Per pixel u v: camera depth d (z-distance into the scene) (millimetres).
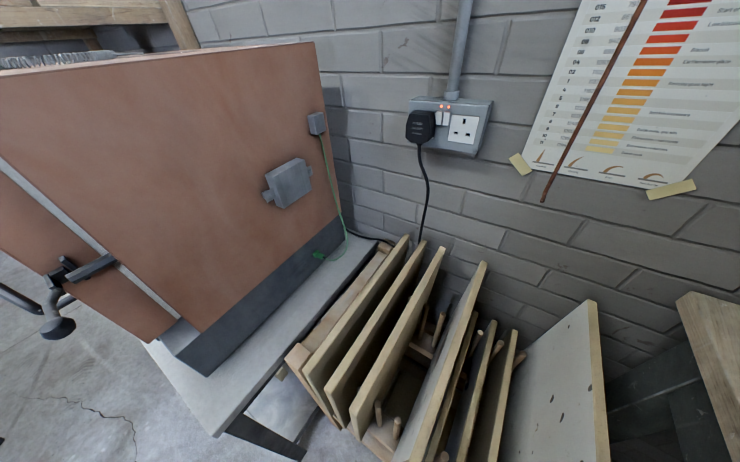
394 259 615
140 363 1230
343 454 915
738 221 338
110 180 283
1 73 243
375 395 491
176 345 439
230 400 484
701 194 342
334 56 532
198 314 435
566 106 365
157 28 838
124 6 639
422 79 459
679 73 292
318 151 562
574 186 422
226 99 360
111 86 260
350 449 925
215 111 353
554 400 442
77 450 976
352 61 515
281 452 738
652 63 299
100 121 262
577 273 509
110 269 344
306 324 603
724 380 302
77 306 1533
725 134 299
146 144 300
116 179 287
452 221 612
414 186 615
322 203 637
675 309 445
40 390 1161
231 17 629
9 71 271
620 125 345
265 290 564
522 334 707
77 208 268
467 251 642
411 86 478
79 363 1250
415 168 582
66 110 240
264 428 609
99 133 264
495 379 620
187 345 439
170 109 309
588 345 416
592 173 395
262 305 571
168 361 552
